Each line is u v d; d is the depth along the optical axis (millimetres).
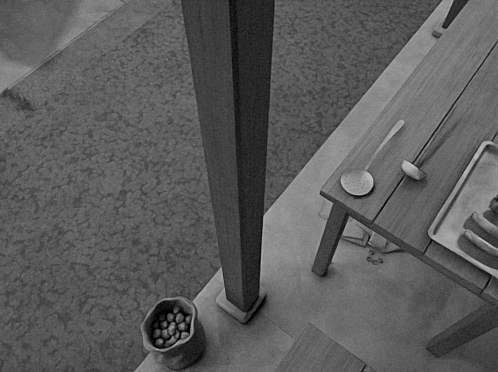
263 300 2049
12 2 3091
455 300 2044
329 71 2756
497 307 1381
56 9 3053
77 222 2252
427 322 1996
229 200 1140
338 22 2975
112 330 1987
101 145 2487
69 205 2301
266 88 863
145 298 2058
